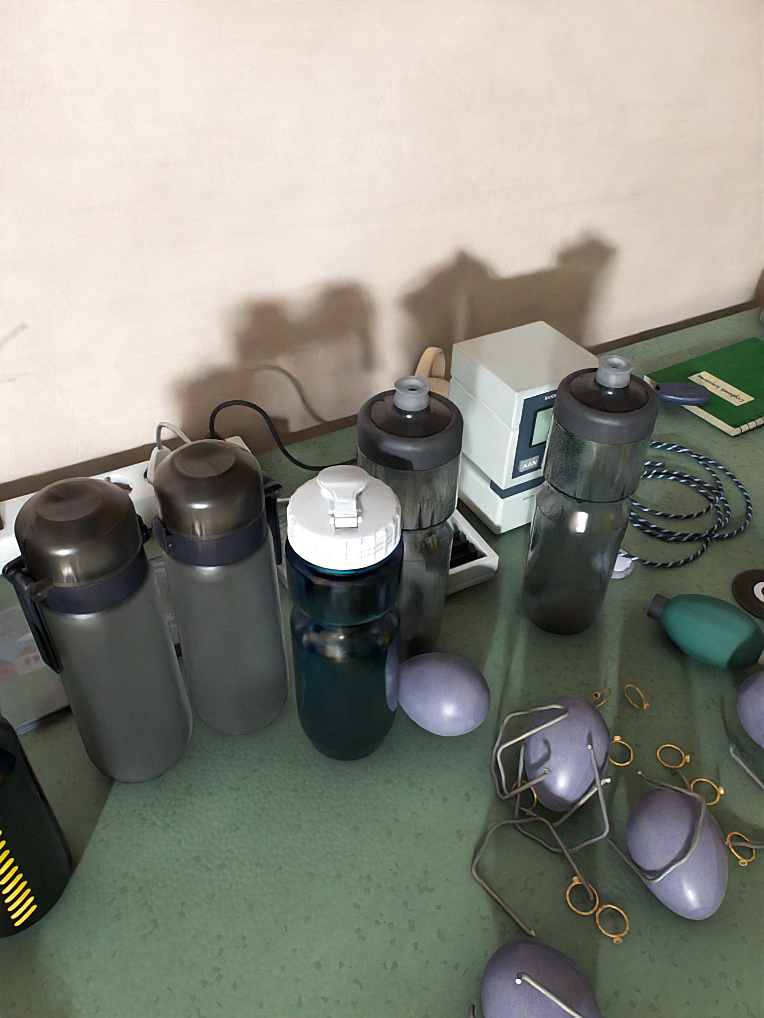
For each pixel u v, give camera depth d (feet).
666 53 2.856
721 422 3.008
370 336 2.922
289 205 2.470
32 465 2.541
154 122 2.141
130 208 2.238
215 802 1.803
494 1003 1.373
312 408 2.980
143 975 1.525
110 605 1.474
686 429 3.025
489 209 2.861
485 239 2.930
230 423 2.832
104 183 2.166
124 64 2.028
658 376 3.262
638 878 1.695
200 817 1.775
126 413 2.602
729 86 3.098
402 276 2.839
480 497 2.513
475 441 2.436
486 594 2.329
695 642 2.086
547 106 2.734
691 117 3.091
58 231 2.178
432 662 1.894
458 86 2.525
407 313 2.946
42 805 1.509
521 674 2.106
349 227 2.619
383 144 2.511
